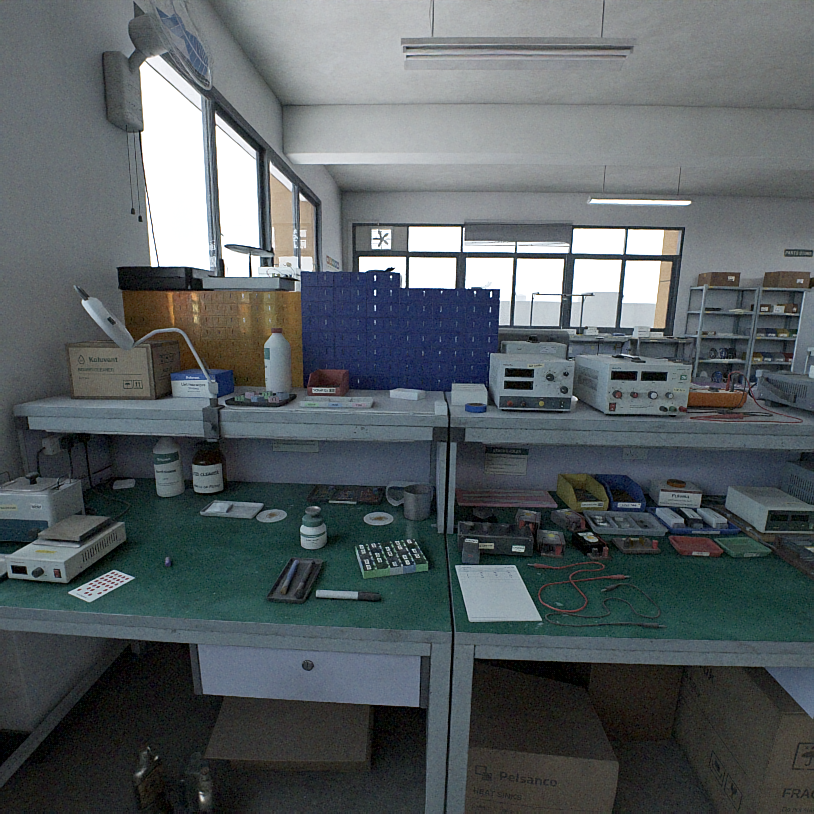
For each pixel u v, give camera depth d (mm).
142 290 1673
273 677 946
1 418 1284
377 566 1102
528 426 1230
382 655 923
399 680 932
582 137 3934
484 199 6811
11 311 1307
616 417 1247
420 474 1644
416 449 1626
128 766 1416
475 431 1240
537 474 1623
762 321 6953
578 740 1217
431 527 1340
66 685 1537
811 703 914
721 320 6982
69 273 1523
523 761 1174
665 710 1501
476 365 1637
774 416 1288
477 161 4221
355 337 1639
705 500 1558
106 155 1678
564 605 982
